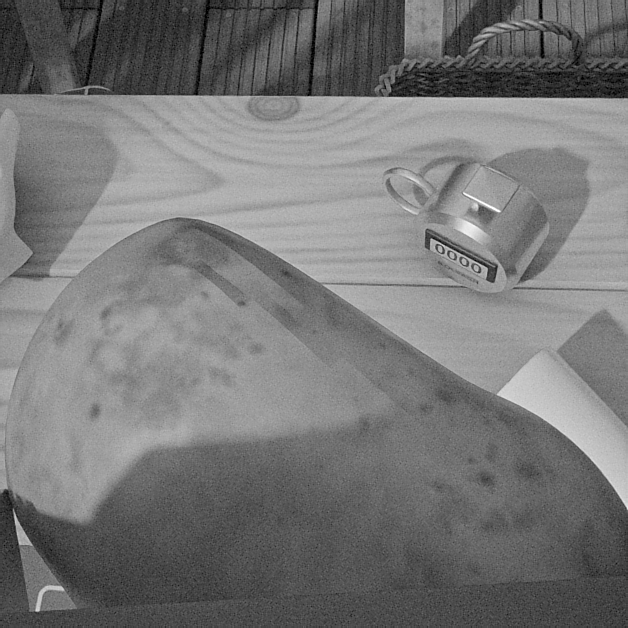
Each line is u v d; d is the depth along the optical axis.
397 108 0.464
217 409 0.123
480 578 0.121
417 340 0.416
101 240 0.446
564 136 0.451
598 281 0.420
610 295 0.417
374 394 0.128
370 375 0.130
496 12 1.393
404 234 0.436
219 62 1.393
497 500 0.124
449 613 0.079
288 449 0.123
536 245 0.399
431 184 0.407
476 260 0.395
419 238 0.410
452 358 0.411
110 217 0.451
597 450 0.347
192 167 0.459
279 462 0.123
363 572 0.122
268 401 0.123
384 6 1.415
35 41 1.309
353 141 0.458
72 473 0.128
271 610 0.082
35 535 0.140
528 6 1.392
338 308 0.138
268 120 0.466
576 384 0.359
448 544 0.121
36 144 0.470
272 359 0.126
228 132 0.465
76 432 0.128
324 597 0.083
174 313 0.128
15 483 0.139
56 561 0.137
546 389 0.352
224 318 0.129
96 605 0.134
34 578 0.373
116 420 0.125
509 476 0.127
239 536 0.124
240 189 0.452
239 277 0.135
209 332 0.127
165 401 0.123
